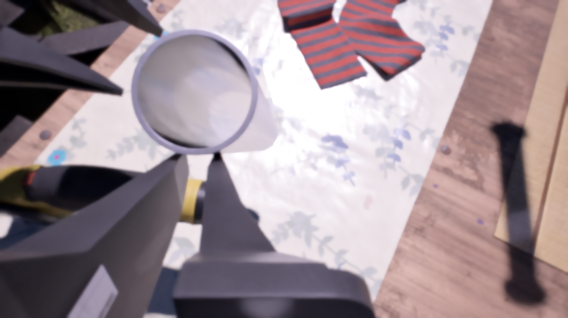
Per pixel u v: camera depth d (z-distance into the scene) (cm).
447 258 42.8
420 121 50.0
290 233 42.2
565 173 48.6
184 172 12.2
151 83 12.2
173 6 54.2
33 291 6.0
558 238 44.9
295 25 53.8
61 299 6.7
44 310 6.3
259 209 43.0
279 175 45.0
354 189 45.1
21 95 63.0
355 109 49.7
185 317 5.0
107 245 8.0
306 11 52.9
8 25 69.4
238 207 9.0
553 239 44.8
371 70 52.7
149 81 12.0
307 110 49.0
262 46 52.7
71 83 19.9
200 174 44.1
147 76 11.8
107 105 46.6
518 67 55.5
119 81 48.2
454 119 50.7
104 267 7.9
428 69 53.7
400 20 57.1
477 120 51.0
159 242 10.6
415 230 43.8
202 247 7.5
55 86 20.0
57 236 7.7
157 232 10.4
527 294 42.0
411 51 52.5
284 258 5.9
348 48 53.1
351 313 5.1
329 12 54.6
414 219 44.3
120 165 43.6
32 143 43.8
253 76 11.2
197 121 18.5
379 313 39.7
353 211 44.0
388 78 52.4
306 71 51.6
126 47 50.6
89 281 7.5
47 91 64.4
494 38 57.4
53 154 43.4
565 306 41.8
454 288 41.5
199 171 44.2
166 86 13.6
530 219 45.5
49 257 6.3
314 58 52.2
